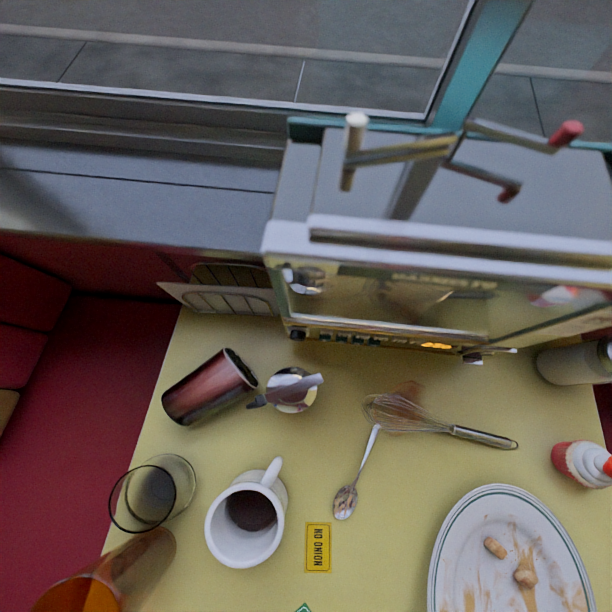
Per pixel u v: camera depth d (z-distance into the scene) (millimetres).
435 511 427
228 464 445
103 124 393
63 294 763
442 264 205
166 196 362
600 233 203
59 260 660
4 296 638
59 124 393
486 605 381
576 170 225
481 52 254
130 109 373
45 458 695
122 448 706
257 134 383
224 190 367
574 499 435
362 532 416
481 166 225
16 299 661
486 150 232
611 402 764
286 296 299
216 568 398
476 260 207
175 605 383
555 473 448
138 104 365
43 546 632
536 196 215
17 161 380
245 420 469
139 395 752
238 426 466
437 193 214
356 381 495
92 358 786
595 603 370
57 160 382
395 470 446
